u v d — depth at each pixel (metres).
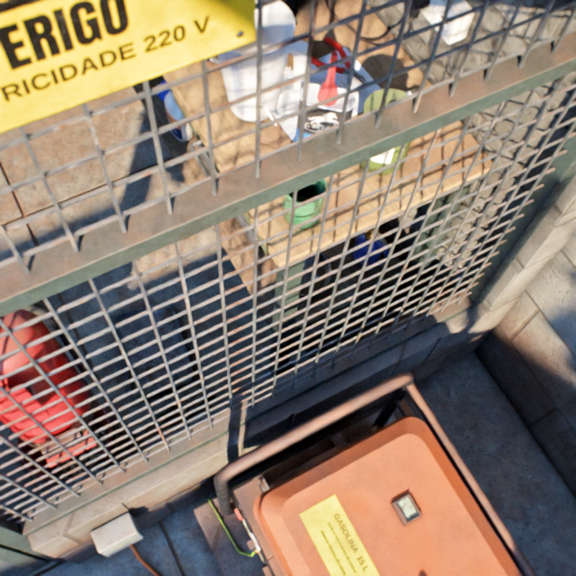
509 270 1.543
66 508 1.421
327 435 1.949
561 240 1.441
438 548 1.167
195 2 0.493
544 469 1.939
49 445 1.198
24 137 0.526
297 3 1.568
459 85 0.810
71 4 0.444
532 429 1.966
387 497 1.199
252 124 1.432
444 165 1.412
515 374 1.921
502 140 1.367
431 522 1.184
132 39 0.492
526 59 0.833
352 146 0.764
